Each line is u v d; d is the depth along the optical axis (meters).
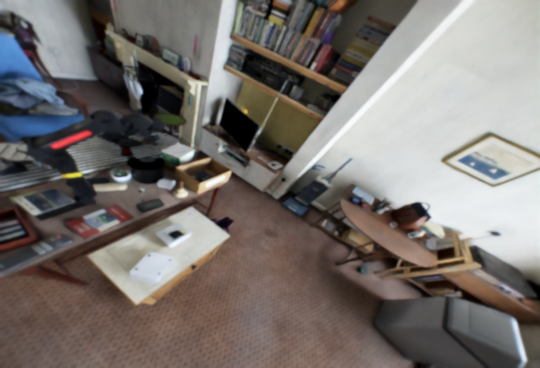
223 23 1.407
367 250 2.030
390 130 1.561
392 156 1.665
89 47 2.669
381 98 1.471
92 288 1.094
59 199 0.765
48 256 0.658
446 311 1.234
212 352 1.068
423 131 1.447
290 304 1.426
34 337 0.888
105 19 2.327
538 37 0.972
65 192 0.850
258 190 2.346
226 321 1.202
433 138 1.439
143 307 1.110
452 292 1.787
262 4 1.300
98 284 1.117
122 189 0.947
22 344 0.861
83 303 1.033
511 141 1.219
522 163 1.252
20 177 0.783
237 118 1.891
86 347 0.921
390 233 1.522
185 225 0.938
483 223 1.582
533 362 1.317
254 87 2.007
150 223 1.519
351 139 1.772
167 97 2.144
